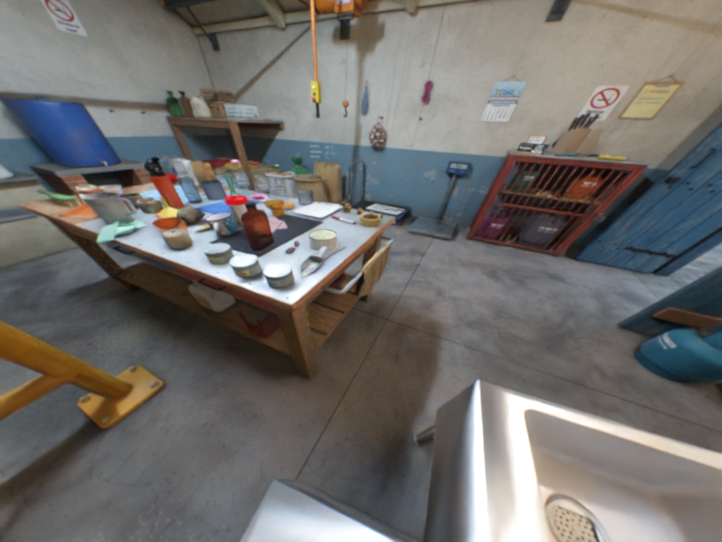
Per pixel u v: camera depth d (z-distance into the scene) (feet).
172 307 4.923
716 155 4.936
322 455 2.836
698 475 1.382
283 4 7.223
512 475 1.198
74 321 4.489
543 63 6.013
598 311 5.364
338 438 2.996
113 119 8.117
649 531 1.507
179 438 2.927
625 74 5.598
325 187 10.079
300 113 9.551
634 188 6.857
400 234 8.731
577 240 8.395
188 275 2.853
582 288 6.142
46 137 6.314
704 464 1.283
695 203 5.537
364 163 9.565
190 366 3.777
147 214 3.475
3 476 2.561
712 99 5.329
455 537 1.245
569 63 5.838
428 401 3.446
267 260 2.473
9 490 2.469
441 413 2.145
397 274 6.366
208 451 2.825
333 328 3.963
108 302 4.976
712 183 5.218
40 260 6.259
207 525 2.312
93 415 3.034
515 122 6.991
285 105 9.590
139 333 4.305
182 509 2.400
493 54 6.269
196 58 9.469
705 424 3.323
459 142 7.920
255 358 3.951
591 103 6.114
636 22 5.088
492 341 4.476
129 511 2.373
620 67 5.561
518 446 1.311
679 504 1.531
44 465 2.654
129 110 8.375
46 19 6.286
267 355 4.011
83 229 3.008
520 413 1.466
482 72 6.582
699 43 4.946
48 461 2.685
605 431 1.396
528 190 7.432
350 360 3.991
